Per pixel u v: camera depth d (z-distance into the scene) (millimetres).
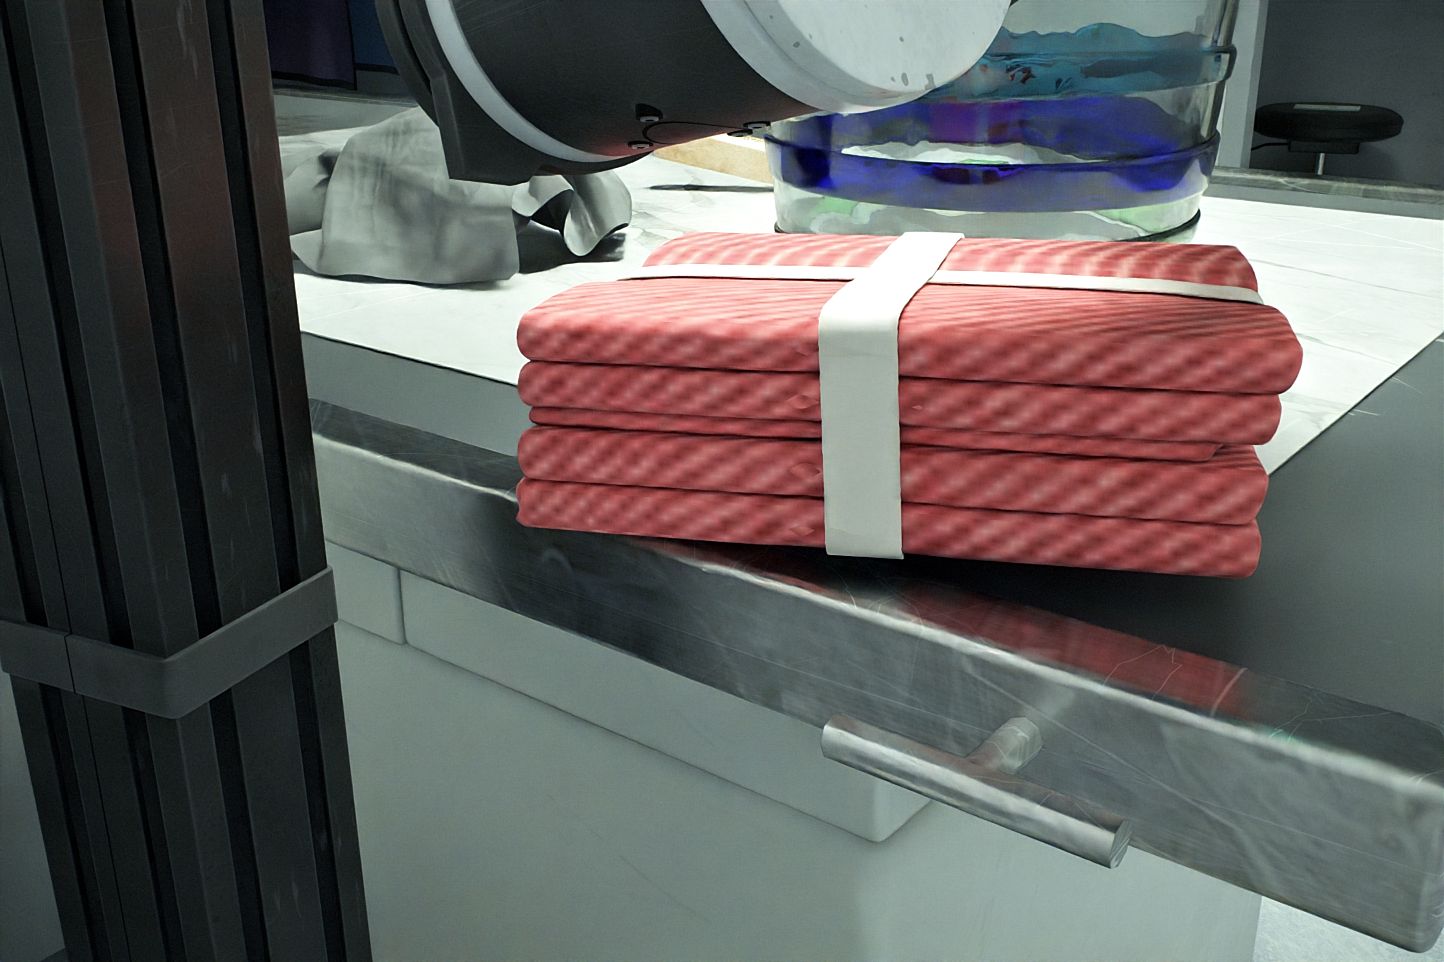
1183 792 309
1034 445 348
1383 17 3726
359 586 670
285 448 384
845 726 327
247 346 365
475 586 444
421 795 688
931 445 357
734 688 386
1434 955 1443
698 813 567
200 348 351
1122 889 744
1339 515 423
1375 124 3423
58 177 318
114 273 324
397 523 460
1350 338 601
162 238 337
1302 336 605
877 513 357
